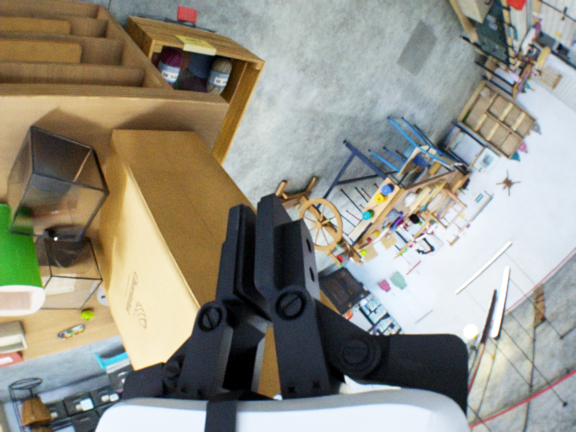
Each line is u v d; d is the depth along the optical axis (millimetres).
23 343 421
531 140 3929
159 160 312
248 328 88
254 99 1680
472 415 2515
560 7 1389
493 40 1891
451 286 5247
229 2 1183
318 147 2460
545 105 3649
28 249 261
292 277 88
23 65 372
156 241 234
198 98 364
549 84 3263
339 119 2355
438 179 3021
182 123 365
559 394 1492
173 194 284
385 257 6480
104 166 337
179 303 212
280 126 1983
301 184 2735
